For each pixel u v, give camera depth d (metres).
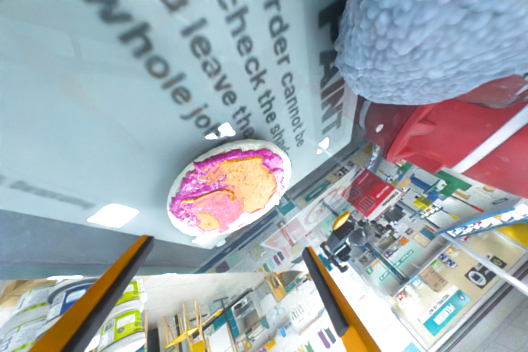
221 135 0.093
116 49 0.052
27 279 1.064
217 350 3.723
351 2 0.060
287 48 0.082
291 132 0.124
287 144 0.131
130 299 1.083
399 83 0.068
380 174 0.415
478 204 2.030
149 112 0.067
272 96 0.095
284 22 0.074
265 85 0.088
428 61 0.054
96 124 0.061
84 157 0.065
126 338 0.935
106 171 0.073
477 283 4.341
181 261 0.157
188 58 0.063
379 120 0.201
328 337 4.694
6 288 1.016
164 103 0.068
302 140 0.138
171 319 3.149
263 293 5.792
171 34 0.057
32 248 0.077
